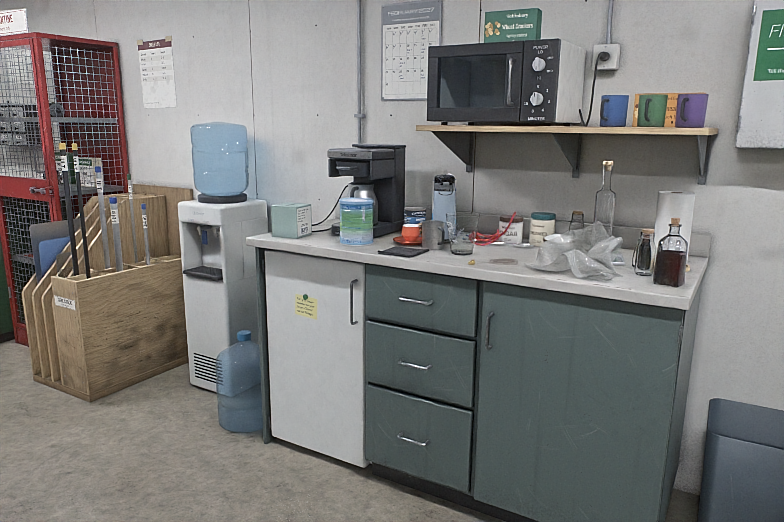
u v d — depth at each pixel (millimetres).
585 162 2277
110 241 3227
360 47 2657
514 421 1964
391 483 2355
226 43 3074
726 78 1995
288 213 2364
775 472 1781
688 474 2299
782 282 2022
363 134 2757
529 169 2392
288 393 2522
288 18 2849
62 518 2130
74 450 2570
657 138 2135
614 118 1870
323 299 2328
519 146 2396
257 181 3144
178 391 3141
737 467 1830
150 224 3428
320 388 2424
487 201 2509
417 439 2179
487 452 2038
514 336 1907
